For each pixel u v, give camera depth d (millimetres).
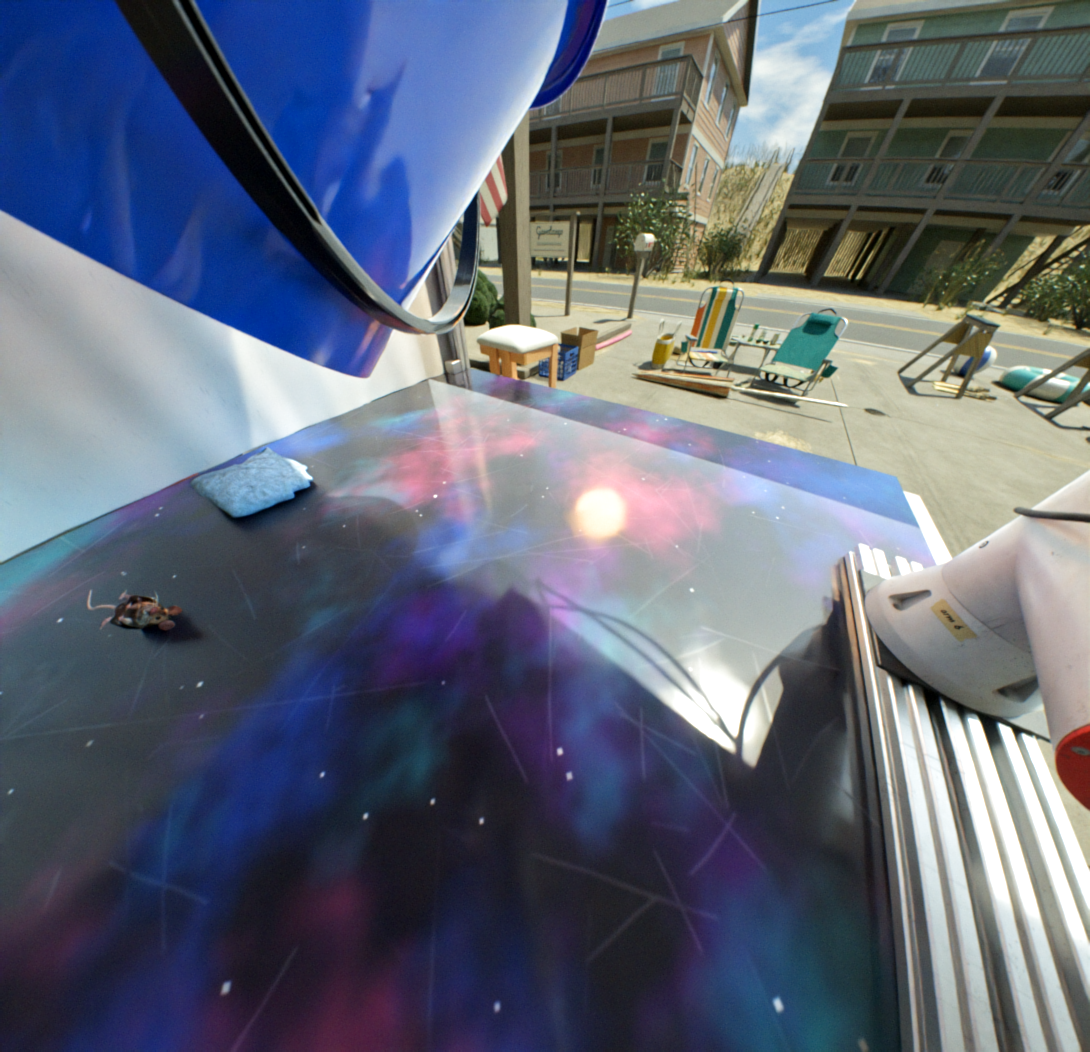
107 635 315
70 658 294
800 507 495
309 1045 145
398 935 178
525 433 668
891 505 503
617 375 3258
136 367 434
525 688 290
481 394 832
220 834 208
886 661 275
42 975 150
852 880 196
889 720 250
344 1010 155
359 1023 152
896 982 162
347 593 364
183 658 301
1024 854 191
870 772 241
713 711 277
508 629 335
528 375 3139
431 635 328
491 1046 149
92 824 204
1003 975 147
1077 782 127
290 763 242
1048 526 194
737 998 161
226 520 455
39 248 321
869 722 268
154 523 448
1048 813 196
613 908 189
